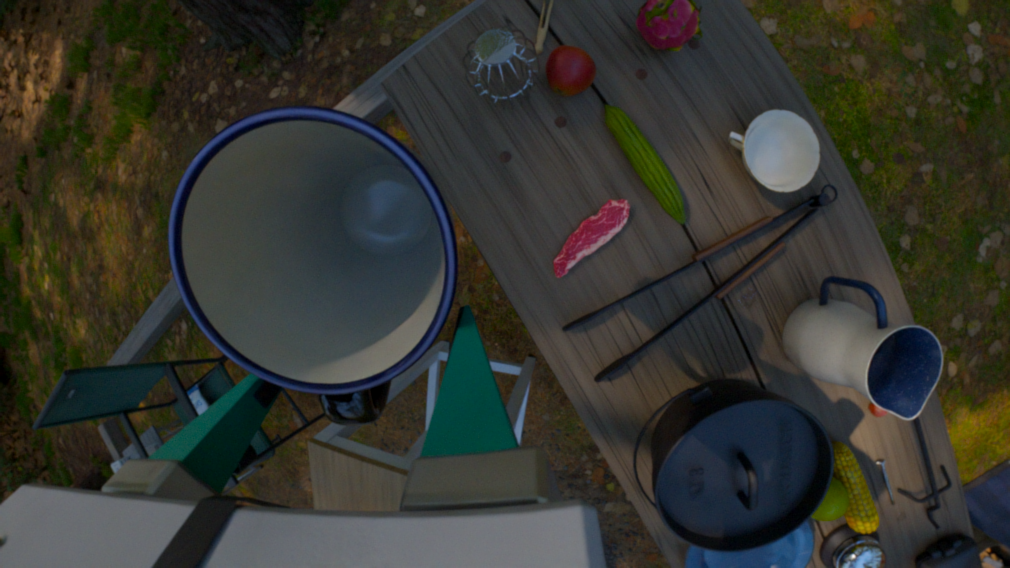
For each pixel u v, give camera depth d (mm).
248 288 111
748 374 441
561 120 454
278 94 1411
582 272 475
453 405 72
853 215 384
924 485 391
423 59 483
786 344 411
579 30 433
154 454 76
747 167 383
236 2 1077
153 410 1927
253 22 1172
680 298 451
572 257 464
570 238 461
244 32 1224
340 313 147
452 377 81
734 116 406
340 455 587
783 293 419
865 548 383
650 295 459
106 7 1617
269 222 129
